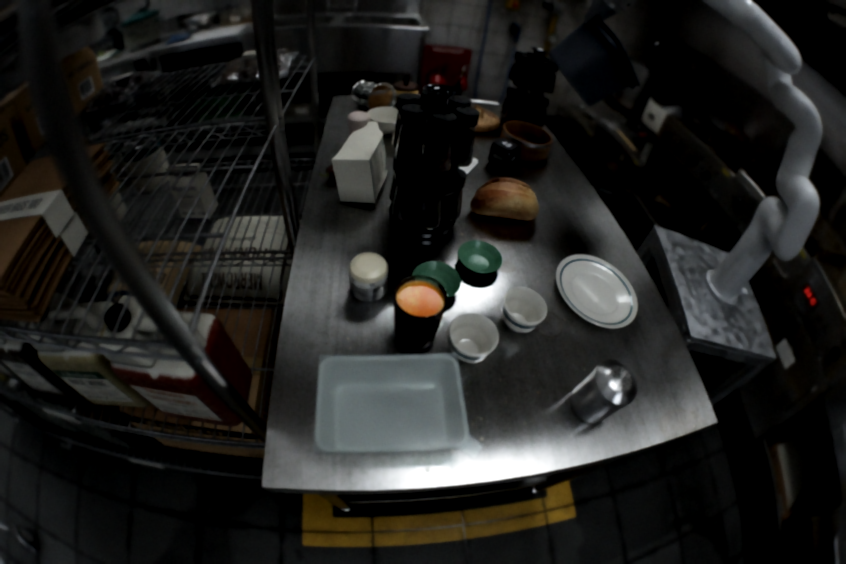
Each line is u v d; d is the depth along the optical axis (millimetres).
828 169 913
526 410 469
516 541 957
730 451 1220
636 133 2148
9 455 759
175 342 290
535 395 485
